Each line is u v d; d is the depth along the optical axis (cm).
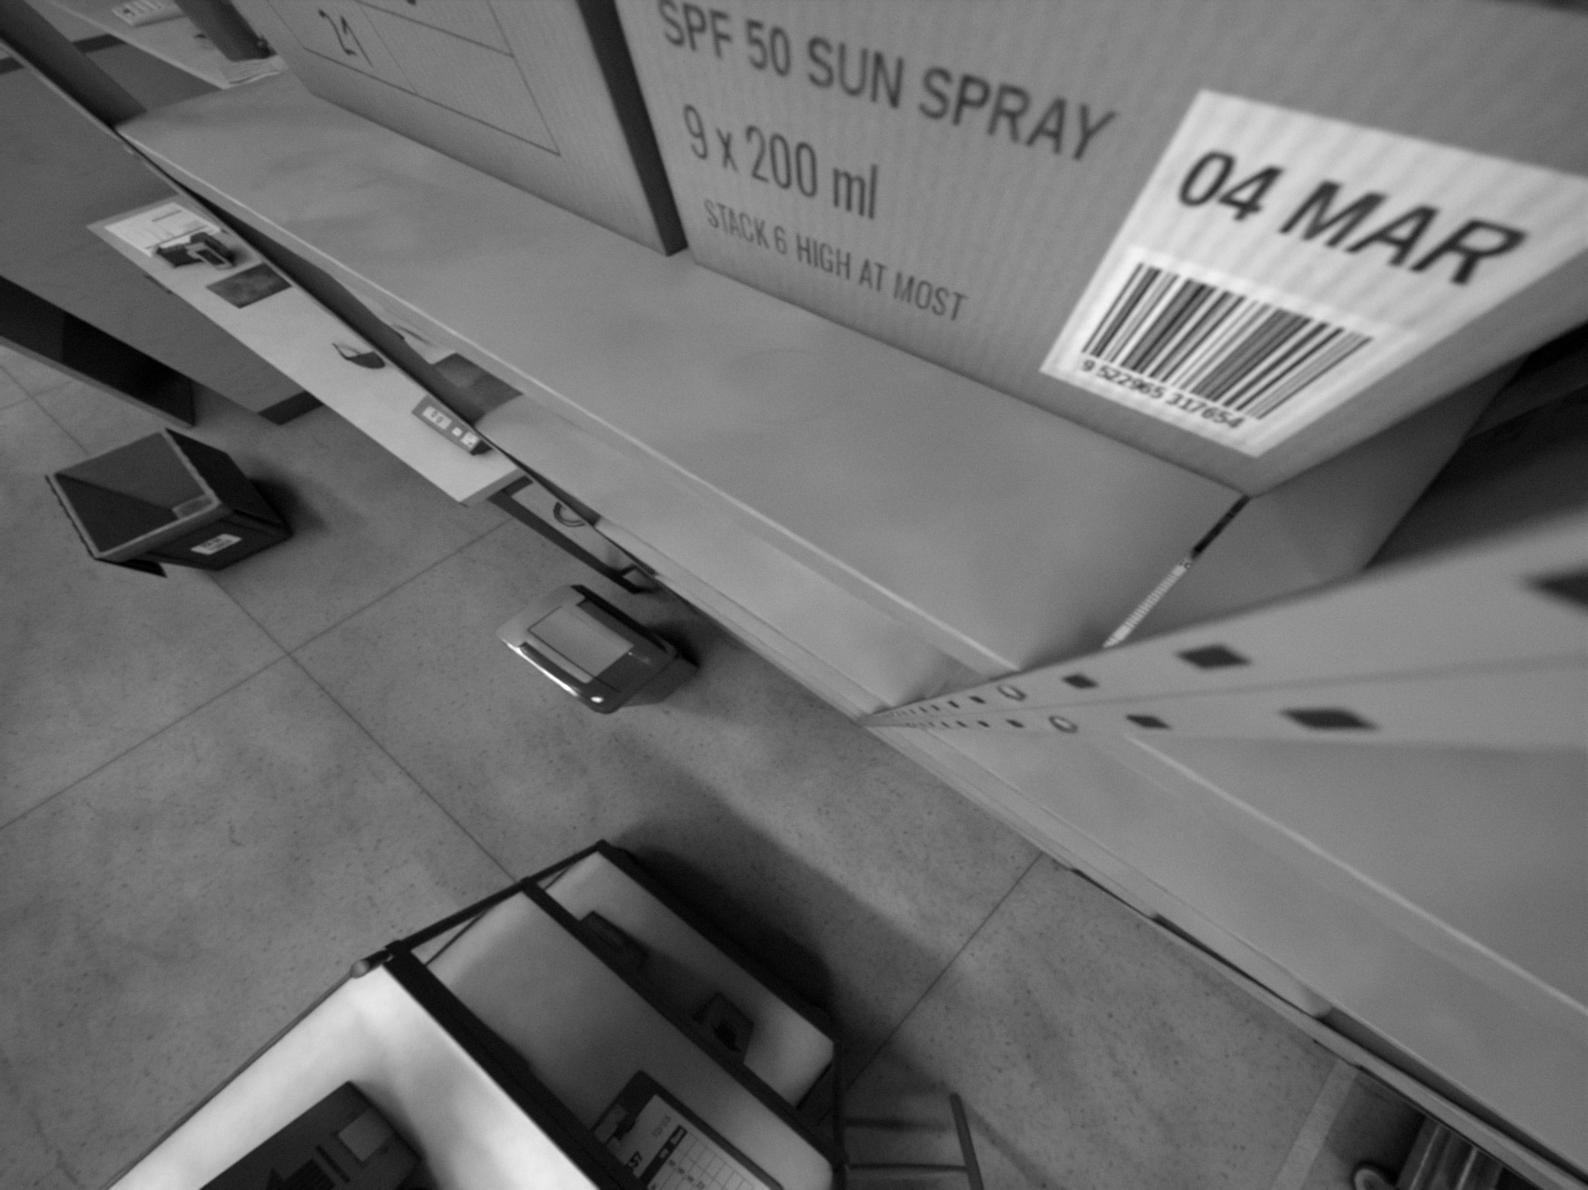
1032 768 48.9
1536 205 10.2
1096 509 19.9
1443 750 15.8
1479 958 14.0
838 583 21.4
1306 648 7.1
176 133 34.2
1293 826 14.9
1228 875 44.8
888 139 16.0
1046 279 17.0
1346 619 6.2
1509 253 10.9
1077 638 17.5
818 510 20.0
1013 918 140.4
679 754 160.7
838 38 14.4
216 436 222.6
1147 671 10.5
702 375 23.4
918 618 18.6
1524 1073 38.8
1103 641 17.5
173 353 185.7
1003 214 16.0
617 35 19.1
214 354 193.3
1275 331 14.6
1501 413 20.3
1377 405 14.7
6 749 163.6
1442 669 6.0
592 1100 87.0
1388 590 5.5
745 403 22.6
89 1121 123.8
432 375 61.8
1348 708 7.6
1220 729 10.8
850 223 19.4
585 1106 86.6
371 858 148.6
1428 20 9.1
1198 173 12.6
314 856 149.0
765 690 169.6
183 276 136.6
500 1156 61.4
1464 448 20.3
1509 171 10.0
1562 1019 14.2
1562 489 14.0
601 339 24.6
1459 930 13.7
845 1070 126.6
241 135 34.0
